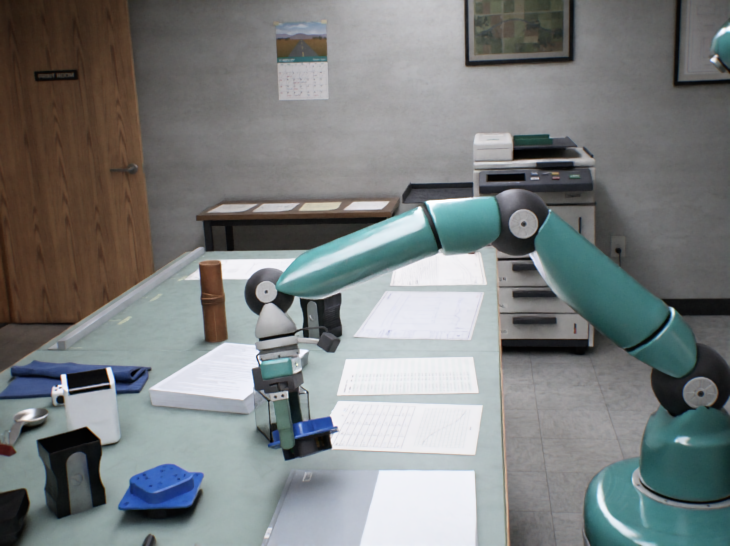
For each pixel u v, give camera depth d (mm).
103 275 5488
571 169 4364
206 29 5228
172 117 5376
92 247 5455
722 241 5098
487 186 4303
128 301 2484
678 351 1361
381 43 5108
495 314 2249
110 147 5294
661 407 1465
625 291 1358
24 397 1811
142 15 5261
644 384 4176
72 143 5321
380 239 1345
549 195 4413
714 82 4893
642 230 5145
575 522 2982
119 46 5148
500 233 1346
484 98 5099
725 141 4972
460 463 1435
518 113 5092
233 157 5381
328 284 1349
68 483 1312
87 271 5496
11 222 5491
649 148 5036
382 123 5211
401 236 1343
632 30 4907
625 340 1377
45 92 5272
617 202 5129
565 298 1380
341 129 5252
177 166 5442
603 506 1410
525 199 1346
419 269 2761
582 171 4336
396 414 1642
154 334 2208
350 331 2161
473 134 5153
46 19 5171
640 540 1315
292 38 5168
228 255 3091
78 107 5265
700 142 4991
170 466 1362
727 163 4997
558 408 3939
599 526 1376
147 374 1895
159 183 5482
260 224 4951
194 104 5339
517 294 4498
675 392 1379
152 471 1347
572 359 4557
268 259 2999
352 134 5250
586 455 3471
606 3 4894
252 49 5217
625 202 5122
